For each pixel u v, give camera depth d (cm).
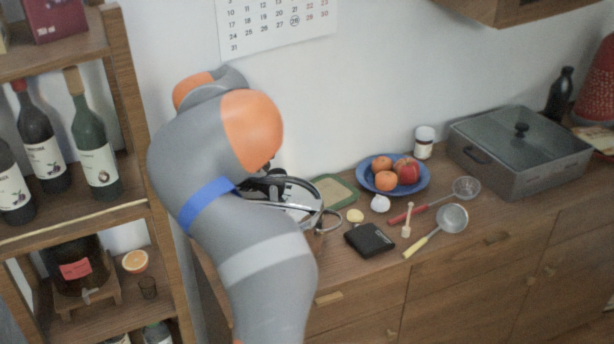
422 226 138.4
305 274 68.9
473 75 156.6
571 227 149.5
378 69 144.6
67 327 134.4
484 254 142.1
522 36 153.3
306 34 130.8
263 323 66.3
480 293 154.2
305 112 145.6
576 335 200.7
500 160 139.2
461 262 140.8
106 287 134.2
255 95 75.8
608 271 175.3
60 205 117.1
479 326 166.8
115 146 133.5
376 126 156.8
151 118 131.9
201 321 186.1
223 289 130.5
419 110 158.3
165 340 149.1
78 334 132.2
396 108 155.0
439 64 150.1
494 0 111.8
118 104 121.6
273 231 69.7
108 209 109.7
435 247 132.0
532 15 114.0
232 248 70.2
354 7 130.9
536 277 160.3
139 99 95.7
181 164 74.6
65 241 109.8
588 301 185.0
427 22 140.1
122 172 124.2
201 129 73.8
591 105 158.8
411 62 146.6
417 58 146.4
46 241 108.3
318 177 159.0
